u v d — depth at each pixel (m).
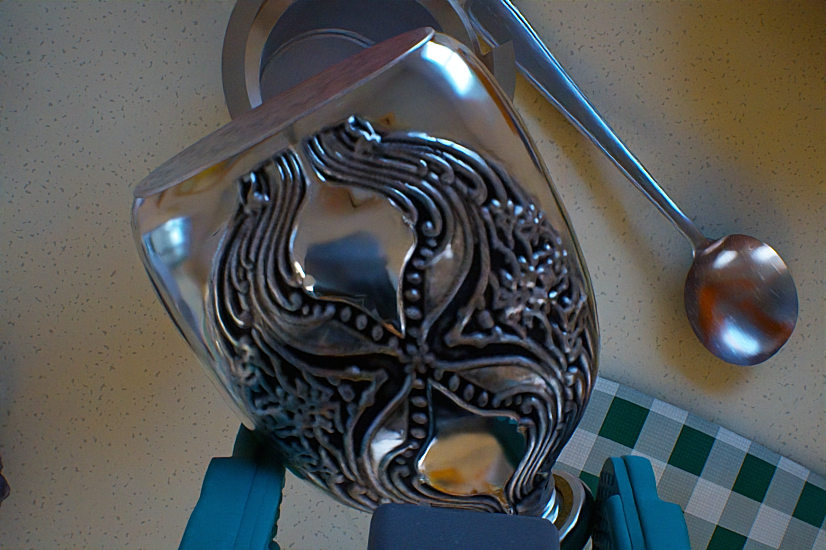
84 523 0.402
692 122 0.444
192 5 0.408
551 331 0.260
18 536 0.397
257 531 0.245
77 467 0.402
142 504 0.406
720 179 0.446
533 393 0.263
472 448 0.264
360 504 0.275
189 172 0.243
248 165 0.240
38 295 0.399
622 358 0.439
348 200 0.239
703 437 0.441
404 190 0.240
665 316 0.442
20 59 0.397
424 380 0.256
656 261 0.441
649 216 0.441
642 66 0.440
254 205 0.240
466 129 0.242
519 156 0.250
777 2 0.451
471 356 0.256
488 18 0.425
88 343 0.402
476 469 0.268
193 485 0.409
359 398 0.256
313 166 0.239
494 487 0.273
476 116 0.244
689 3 0.444
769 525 0.446
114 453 0.404
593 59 0.436
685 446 0.439
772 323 0.445
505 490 0.276
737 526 0.444
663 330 0.442
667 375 0.442
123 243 0.404
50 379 0.400
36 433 0.399
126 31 0.404
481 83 0.246
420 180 0.241
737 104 0.448
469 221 0.246
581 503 0.292
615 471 0.283
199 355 0.259
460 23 0.352
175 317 0.255
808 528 0.450
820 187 0.455
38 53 0.398
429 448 0.262
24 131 0.398
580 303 0.263
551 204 0.257
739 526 0.444
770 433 0.451
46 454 0.399
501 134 0.247
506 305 0.253
